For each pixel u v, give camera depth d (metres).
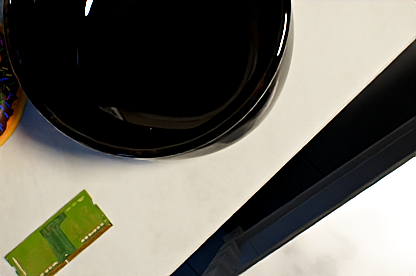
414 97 1.097
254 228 0.922
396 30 0.365
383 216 0.486
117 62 0.380
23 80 0.309
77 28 0.378
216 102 0.371
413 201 0.483
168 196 0.379
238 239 0.925
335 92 0.369
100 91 0.379
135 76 0.378
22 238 0.391
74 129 0.306
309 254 0.492
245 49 0.369
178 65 0.375
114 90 0.379
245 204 1.129
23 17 0.318
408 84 1.100
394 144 0.884
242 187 0.373
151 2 0.379
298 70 0.372
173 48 0.376
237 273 0.502
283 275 0.494
